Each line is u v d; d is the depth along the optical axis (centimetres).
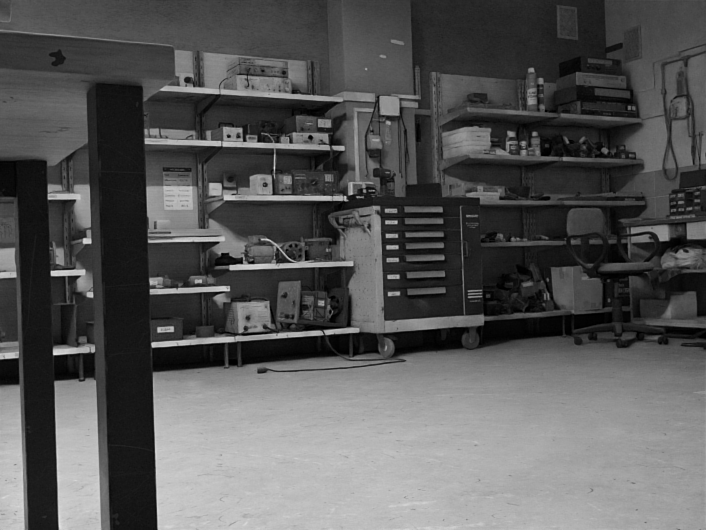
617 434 275.4
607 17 711.5
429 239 544.6
